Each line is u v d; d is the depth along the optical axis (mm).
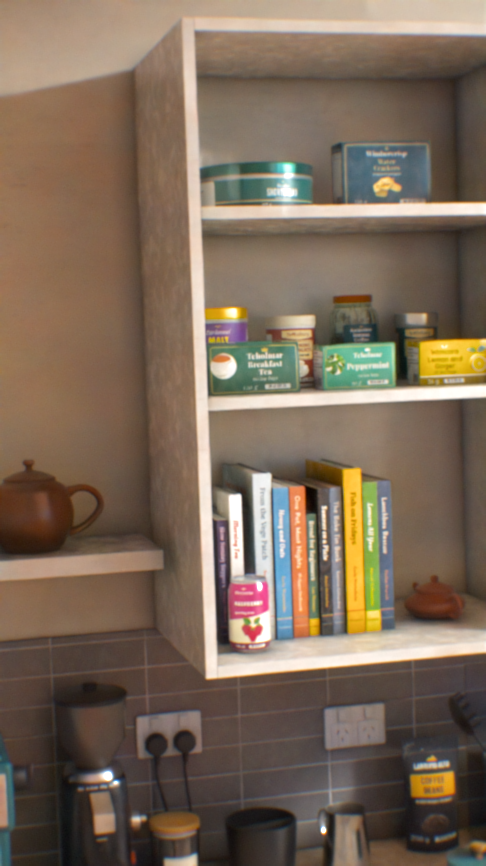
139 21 2451
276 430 2538
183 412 2196
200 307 2100
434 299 2595
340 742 2606
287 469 2547
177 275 2186
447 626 2364
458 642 2243
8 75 2403
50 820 2493
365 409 2576
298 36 2142
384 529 2344
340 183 2300
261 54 2273
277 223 2246
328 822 2483
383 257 2566
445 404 2613
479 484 2561
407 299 2582
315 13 2525
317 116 2520
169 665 2528
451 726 2668
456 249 2599
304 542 2306
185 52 2071
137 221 2472
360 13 2545
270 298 2520
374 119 2546
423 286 2588
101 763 2379
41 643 2470
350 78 2523
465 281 2574
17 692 2465
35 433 2452
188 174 2083
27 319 2437
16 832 2480
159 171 2278
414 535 2615
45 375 2450
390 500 2344
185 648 2276
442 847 2573
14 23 2400
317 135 2522
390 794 2646
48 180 2430
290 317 2386
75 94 2432
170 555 2355
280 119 2504
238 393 2207
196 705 2545
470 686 2672
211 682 2549
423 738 2580
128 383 2486
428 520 2619
